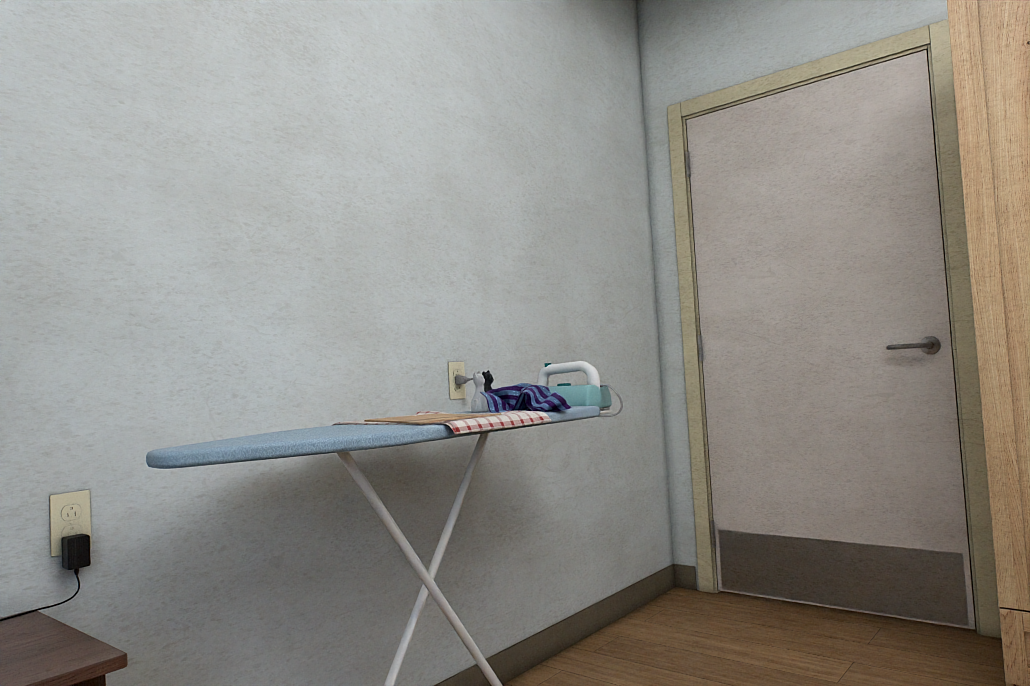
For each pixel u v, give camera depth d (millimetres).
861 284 2705
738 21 3008
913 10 2593
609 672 2320
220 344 1638
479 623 2222
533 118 2631
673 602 2976
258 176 1744
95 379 1431
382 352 2003
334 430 1512
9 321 1326
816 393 2809
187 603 1538
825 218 2788
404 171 2117
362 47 2027
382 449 1978
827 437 2783
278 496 1723
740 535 3003
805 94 2836
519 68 2588
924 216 2572
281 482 1732
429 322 2151
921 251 2578
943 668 2211
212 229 1644
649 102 3274
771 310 2922
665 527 3167
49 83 1406
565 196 2754
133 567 1460
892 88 2638
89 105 1460
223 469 1622
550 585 2508
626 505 2931
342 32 1976
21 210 1354
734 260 3021
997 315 1928
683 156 3154
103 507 1425
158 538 1502
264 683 1661
